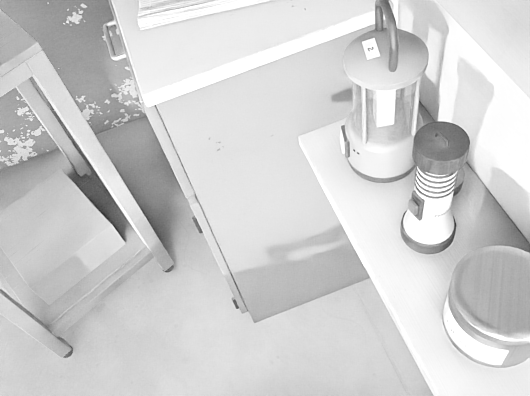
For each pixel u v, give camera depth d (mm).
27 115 1799
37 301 1427
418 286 648
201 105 815
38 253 1387
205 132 860
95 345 1493
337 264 1343
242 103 838
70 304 1405
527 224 648
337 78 862
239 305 1347
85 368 1461
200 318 1484
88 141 1118
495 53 548
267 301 1374
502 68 546
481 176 714
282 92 847
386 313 1402
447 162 530
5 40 948
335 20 773
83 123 1085
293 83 841
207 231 1067
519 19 493
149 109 805
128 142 1901
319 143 796
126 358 1456
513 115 592
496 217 681
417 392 1283
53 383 1453
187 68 770
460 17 586
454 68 677
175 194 1737
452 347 602
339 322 1410
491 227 674
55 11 1564
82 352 1488
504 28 519
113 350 1476
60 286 1400
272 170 985
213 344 1436
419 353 605
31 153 1923
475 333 535
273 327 1433
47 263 1365
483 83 626
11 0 1501
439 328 617
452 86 700
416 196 604
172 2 849
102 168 1185
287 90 848
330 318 1420
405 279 656
